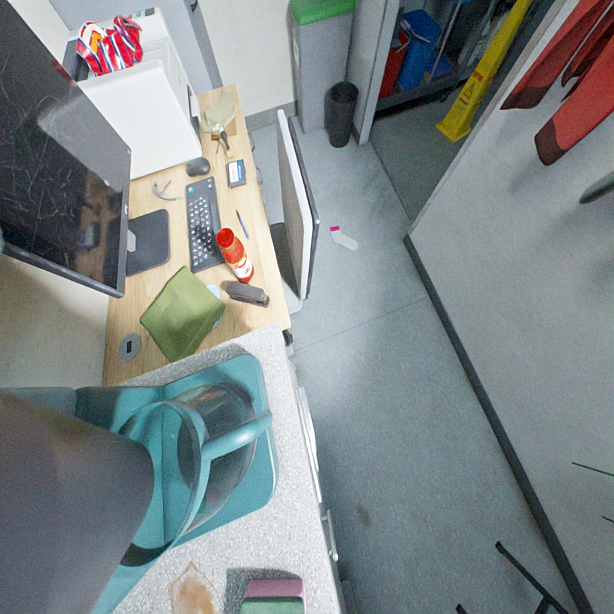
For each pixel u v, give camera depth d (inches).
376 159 68.16
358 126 67.64
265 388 13.00
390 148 69.37
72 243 15.71
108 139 22.14
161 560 11.08
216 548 11.10
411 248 54.88
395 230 59.09
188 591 10.60
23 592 2.23
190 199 27.80
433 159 66.77
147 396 10.94
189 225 26.42
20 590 2.21
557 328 28.23
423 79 69.91
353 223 60.66
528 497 38.13
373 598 35.80
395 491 40.29
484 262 36.25
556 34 18.99
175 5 29.39
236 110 34.22
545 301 28.86
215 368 12.55
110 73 22.25
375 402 45.42
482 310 38.80
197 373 12.52
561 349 28.34
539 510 36.61
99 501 3.42
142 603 10.58
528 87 22.95
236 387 12.02
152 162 29.00
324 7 49.99
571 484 30.95
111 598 7.28
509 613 34.34
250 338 14.63
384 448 42.63
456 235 40.58
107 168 20.99
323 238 59.60
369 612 35.29
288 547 10.95
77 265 15.67
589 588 31.82
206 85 37.38
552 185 25.42
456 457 41.47
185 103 28.47
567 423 29.65
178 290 23.40
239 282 24.11
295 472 11.98
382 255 56.79
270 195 65.82
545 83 21.91
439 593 35.54
